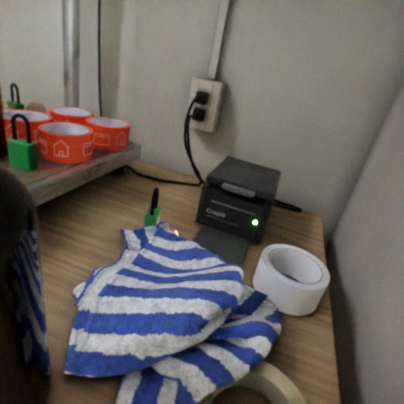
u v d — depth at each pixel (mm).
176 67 707
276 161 716
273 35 617
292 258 453
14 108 634
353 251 549
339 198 700
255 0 603
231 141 733
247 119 700
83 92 815
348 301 494
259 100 675
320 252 550
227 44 652
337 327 506
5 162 462
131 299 303
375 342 364
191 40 673
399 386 291
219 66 675
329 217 725
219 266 364
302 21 591
